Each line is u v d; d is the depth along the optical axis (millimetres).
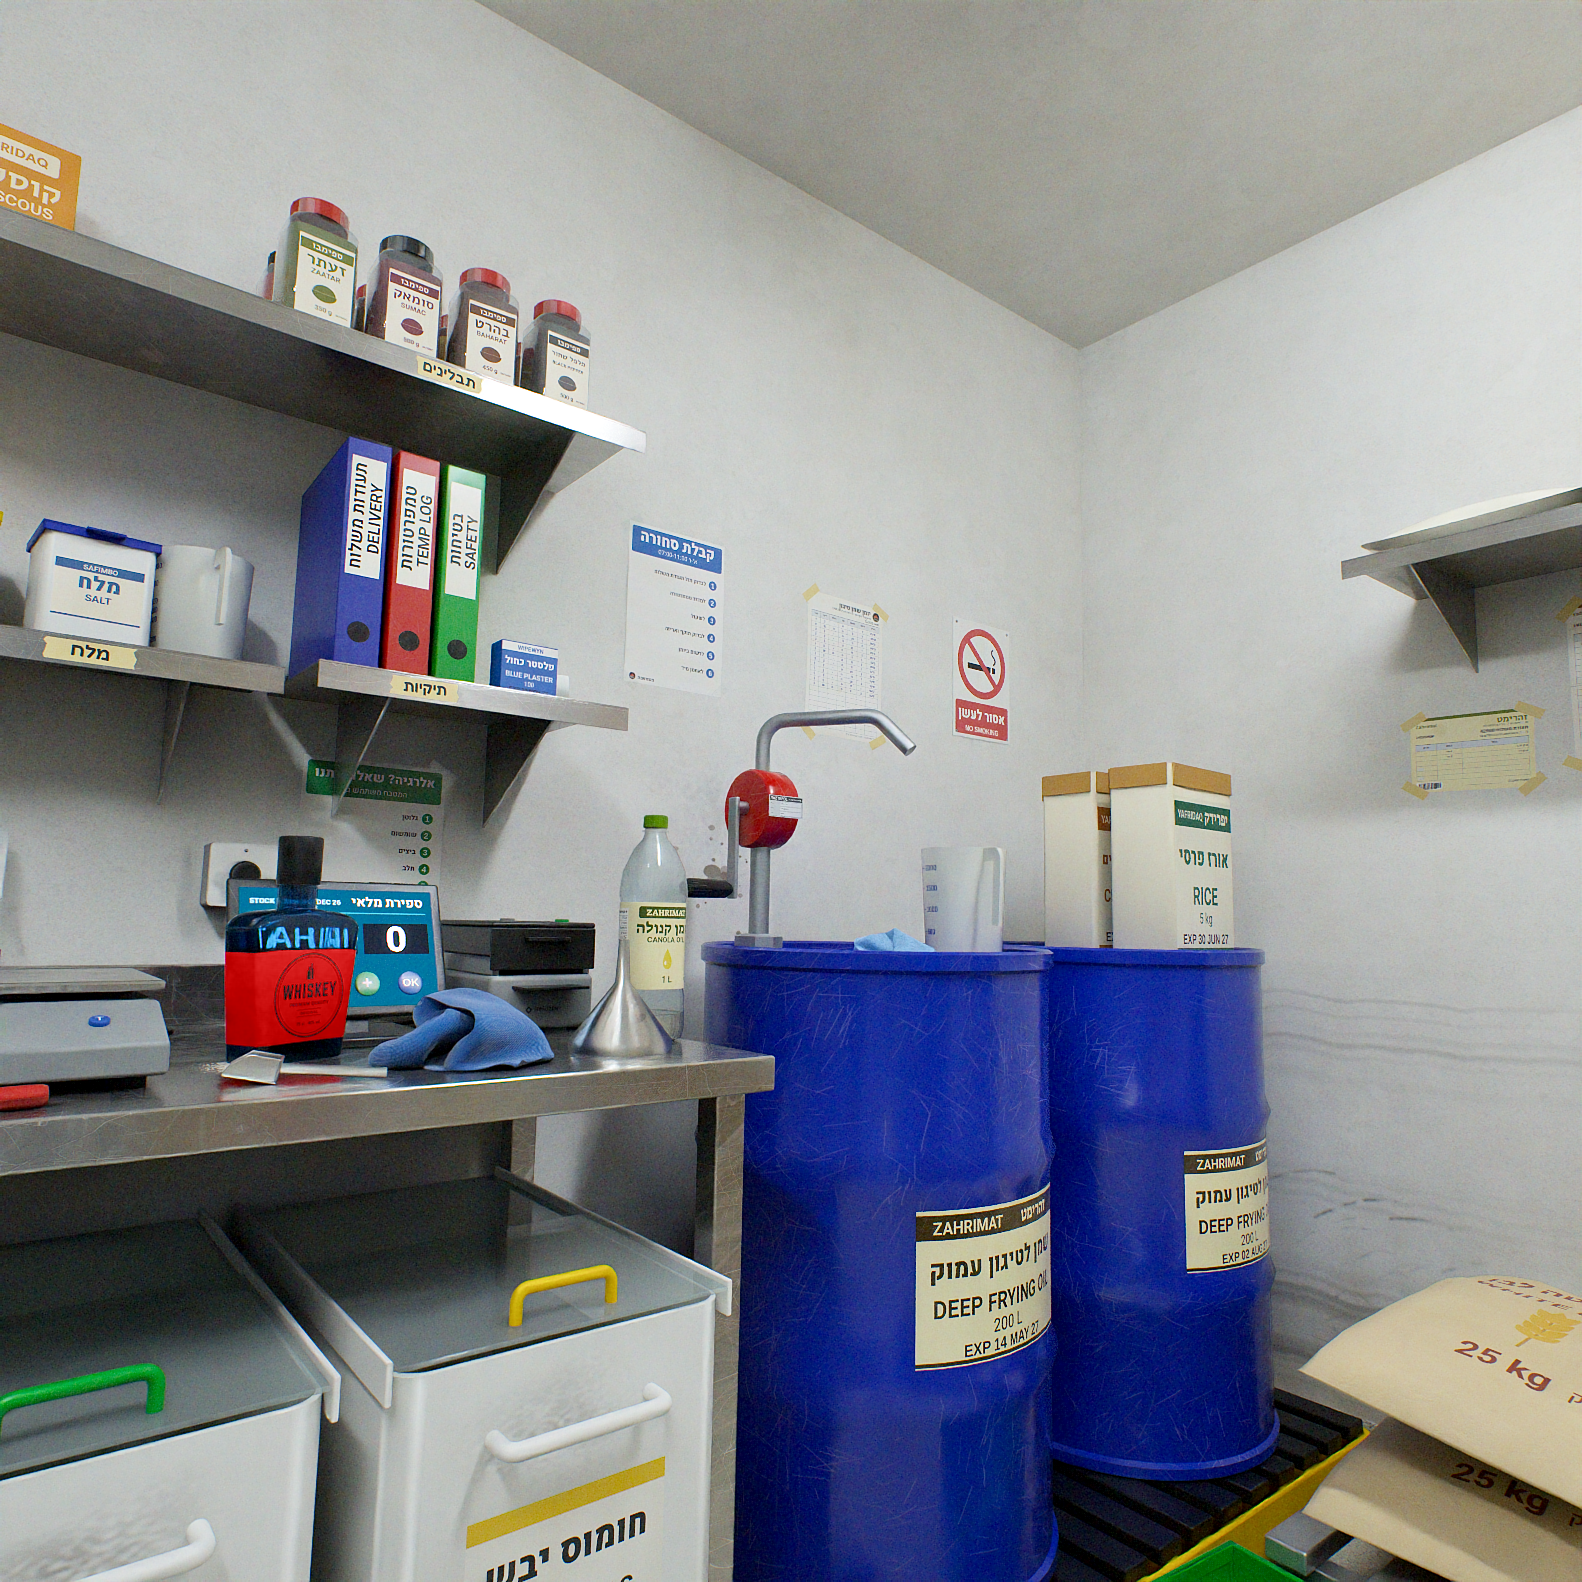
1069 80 1920
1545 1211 1848
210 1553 751
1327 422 2277
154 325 1302
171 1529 767
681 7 1782
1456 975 1989
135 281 1160
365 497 1339
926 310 2446
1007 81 1925
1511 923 1927
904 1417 1368
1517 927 1919
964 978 1459
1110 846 2072
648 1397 1005
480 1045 1038
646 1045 1171
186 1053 1117
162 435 1431
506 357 1481
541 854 1732
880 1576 1351
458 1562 893
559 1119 1716
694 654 1955
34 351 1347
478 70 1772
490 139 1776
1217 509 2463
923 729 2329
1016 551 2587
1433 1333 1474
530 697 1439
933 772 2339
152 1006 953
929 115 2010
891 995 1436
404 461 1375
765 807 1683
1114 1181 1817
